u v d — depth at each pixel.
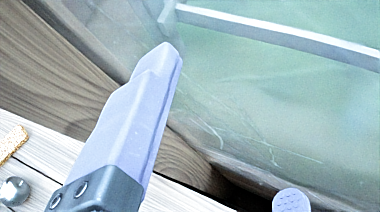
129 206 0.074
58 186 0.665
